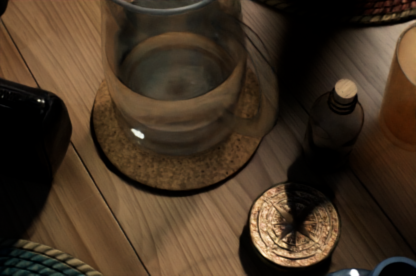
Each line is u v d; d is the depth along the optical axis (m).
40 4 0.626
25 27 0.615
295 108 0.572
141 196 0.538
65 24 0.615
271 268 0.510
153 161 0.544
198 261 0.514
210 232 0.524
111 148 0.550
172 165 0.543
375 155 0.551
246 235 0.522
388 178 0.542
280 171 0.546
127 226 0.527
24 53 0.602
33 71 0.593
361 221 0.526
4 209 0.534
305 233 0.504
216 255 0.515
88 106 0.576
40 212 0.533
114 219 0.530
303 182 0.523
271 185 0.523
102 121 0.562
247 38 0.605
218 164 0.543
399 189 0.538
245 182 0.542
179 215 0.530
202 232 0.524
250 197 0.536
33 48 0.604
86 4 0.625
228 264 0.512
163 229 0.525
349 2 0.618
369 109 0.571
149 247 0.519
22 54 0.601
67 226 0.527
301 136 0.560
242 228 0.525
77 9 0.623
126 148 0.550
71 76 0.590
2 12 0.368
